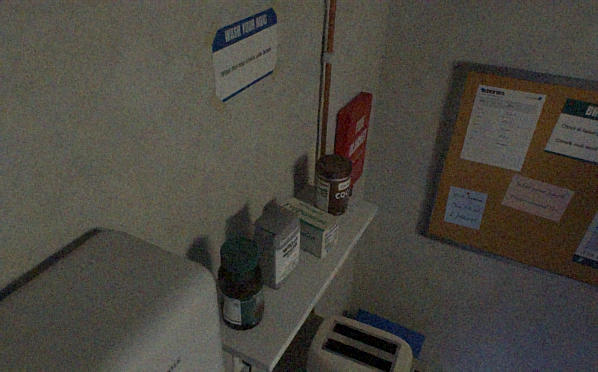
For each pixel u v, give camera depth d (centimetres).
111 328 46.4
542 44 128.0
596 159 134.8
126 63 58.4
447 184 161.0
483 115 143.4
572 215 146.1
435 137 155.7
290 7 89.9
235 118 83.9
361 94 138.7
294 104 103.8
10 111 47.3
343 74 124.9
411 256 186.2
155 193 70.4
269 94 92.4
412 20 140.7
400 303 202.3
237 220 96.0
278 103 96.9
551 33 125.8
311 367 122.0
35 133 50.3
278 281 91.2
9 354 44.0
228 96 79.7
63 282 51.4
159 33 61.8
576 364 174.7
